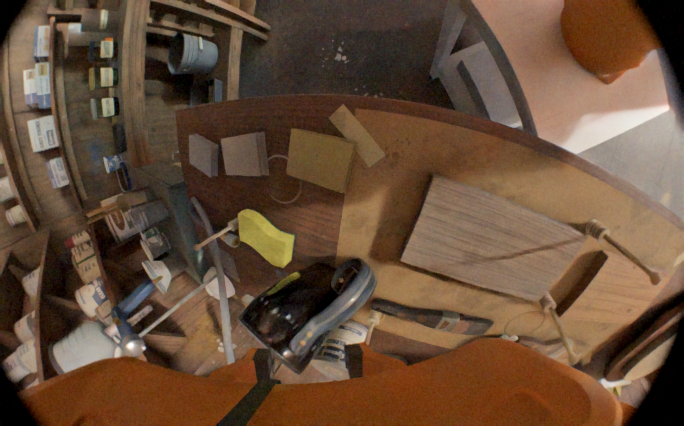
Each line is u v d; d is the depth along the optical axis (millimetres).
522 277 149
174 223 454
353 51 828
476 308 207
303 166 229
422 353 290
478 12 162
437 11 565
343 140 199
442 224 175
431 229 182
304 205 262
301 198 260
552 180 118
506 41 163
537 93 173
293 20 852
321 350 280
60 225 410
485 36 193
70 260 367
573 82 127
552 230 119
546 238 125
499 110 454
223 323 248
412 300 249
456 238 173
